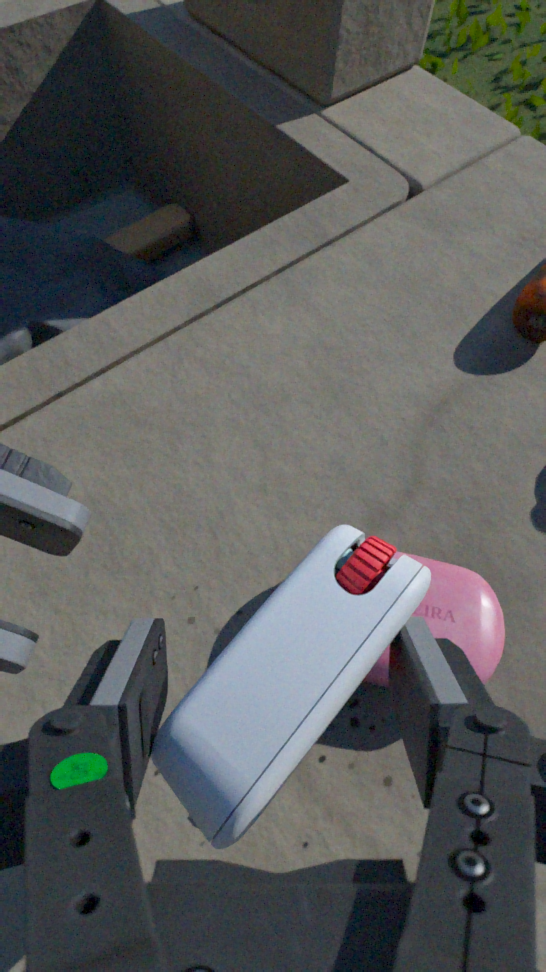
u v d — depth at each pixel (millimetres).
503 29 2189
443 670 117
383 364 338
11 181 585
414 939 58
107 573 273
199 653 258
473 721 100
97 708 107
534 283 334
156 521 286
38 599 266
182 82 500
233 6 464
